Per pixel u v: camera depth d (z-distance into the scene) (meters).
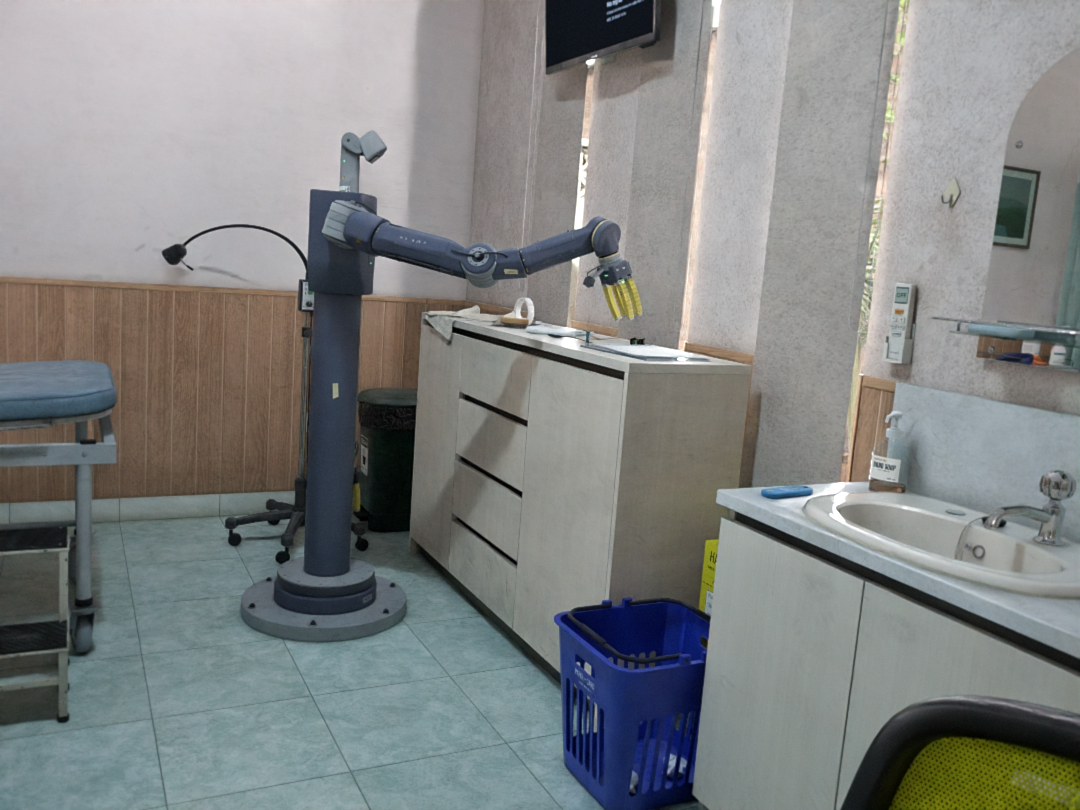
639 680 2.002
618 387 2.340
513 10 3.980
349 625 2.907
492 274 2.576
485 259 2.555
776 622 1.838
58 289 3.676
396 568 3.600
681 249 2.844
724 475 2.487
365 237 2.641
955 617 1.486
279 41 3.898
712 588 2.389
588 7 3.110
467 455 3.229
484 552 3.096
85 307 3.729
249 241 3.976
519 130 3.927
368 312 4.249
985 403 1.903
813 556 1.758
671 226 2.889
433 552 3.531
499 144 4.110
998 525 1.657
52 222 3.637
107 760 2.153
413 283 4.331
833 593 1.700
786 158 2.427
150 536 3.759
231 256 3.953
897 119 2.134
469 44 4.263
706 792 2.040
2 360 3.630
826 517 1.752
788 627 1.807
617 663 2.431
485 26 4.248
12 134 3.530
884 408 2.156
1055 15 1.792
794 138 2.401
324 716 2.429
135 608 3.031
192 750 2.221
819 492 2.027
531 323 3.325
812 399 2.339
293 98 3.960
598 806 2.118
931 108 2.049
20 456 2.494
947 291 2.012
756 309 2.572
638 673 1.982
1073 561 1.578
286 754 2.235
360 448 4.133
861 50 2.197
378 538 3.956
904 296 2.084
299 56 3.943
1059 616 1.348
